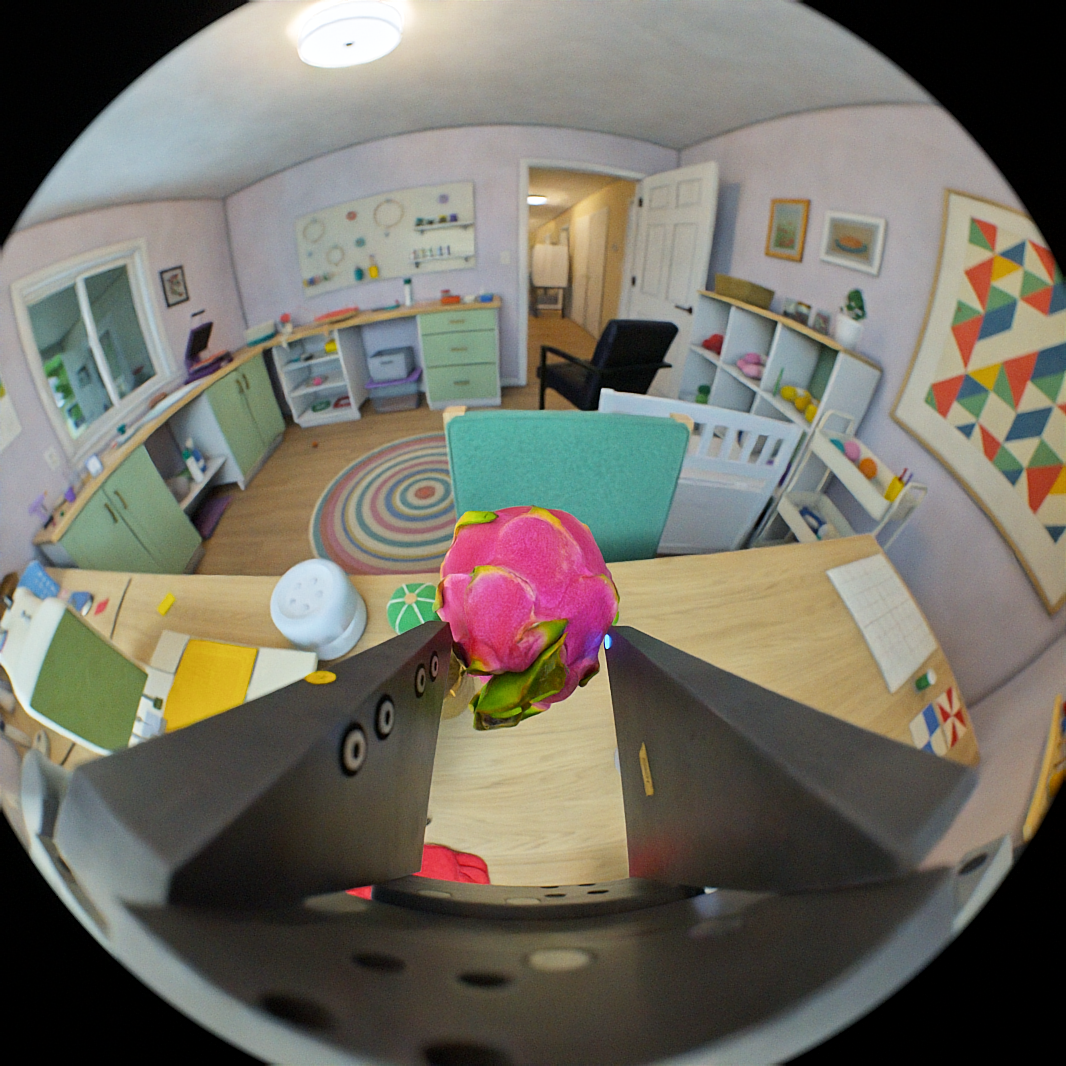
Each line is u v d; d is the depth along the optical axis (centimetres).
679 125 92.0
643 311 223.7
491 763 30.5
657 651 6.9
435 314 196.6
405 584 43.0
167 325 112.3
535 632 8.7
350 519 164.9
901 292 47.0
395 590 42.3
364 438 228.5
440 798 27.2
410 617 38.8
